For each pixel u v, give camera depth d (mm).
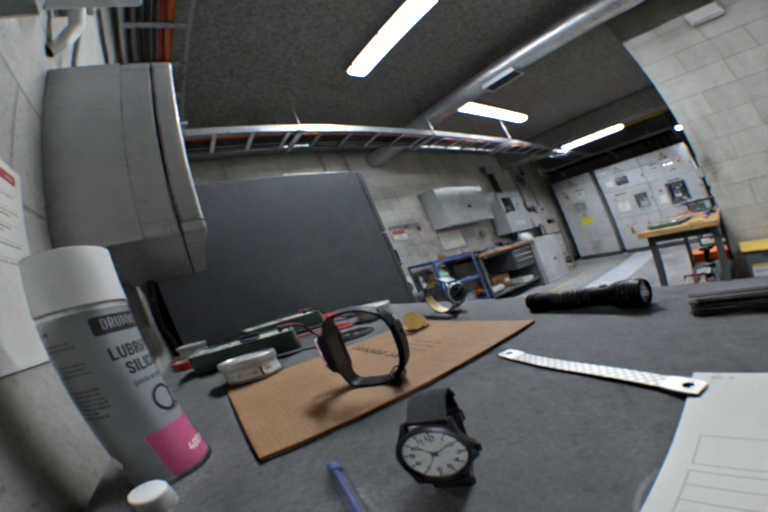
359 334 502
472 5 1324
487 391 198
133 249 361
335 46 1565
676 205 3908
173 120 365
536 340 271
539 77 2427
